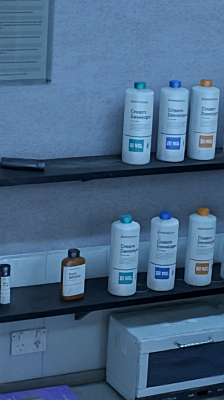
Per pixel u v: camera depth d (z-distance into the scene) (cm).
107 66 321.8
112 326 341.0
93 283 335.0
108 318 346.4
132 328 332.8
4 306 312.8
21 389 338.5
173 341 329.4
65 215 329.7
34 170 307.9
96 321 344.7
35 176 302.7
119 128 329.3
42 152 320.5
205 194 349.5
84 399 337.7
